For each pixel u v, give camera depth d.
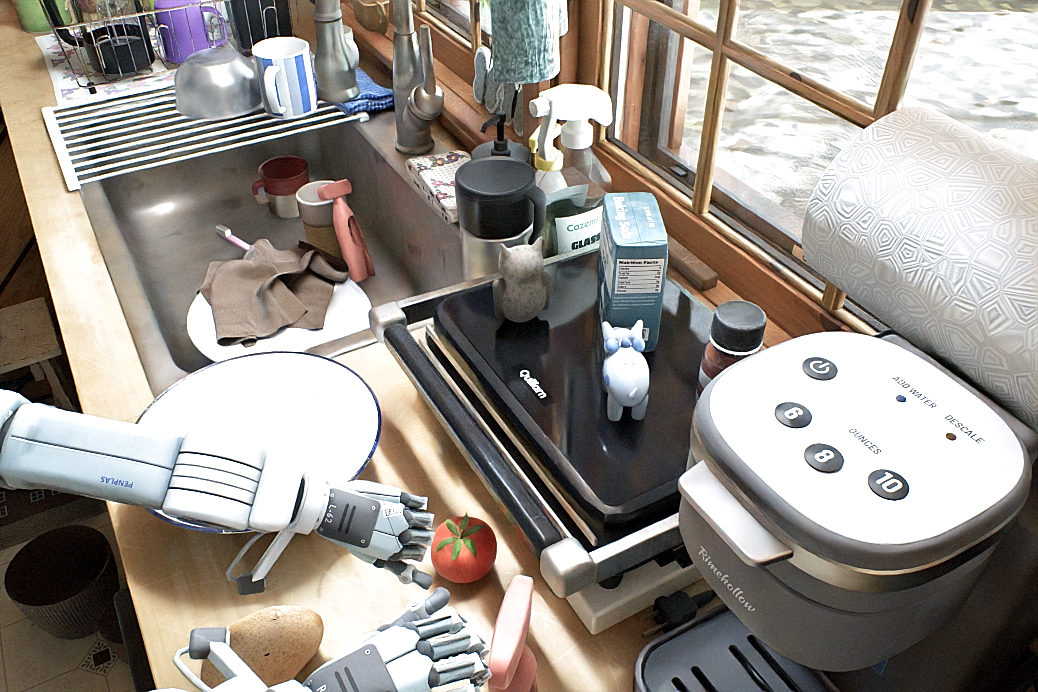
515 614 0.549
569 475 0.685
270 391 0.882
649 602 0.731
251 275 1.377
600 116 0.910
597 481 0.676
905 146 0.514
